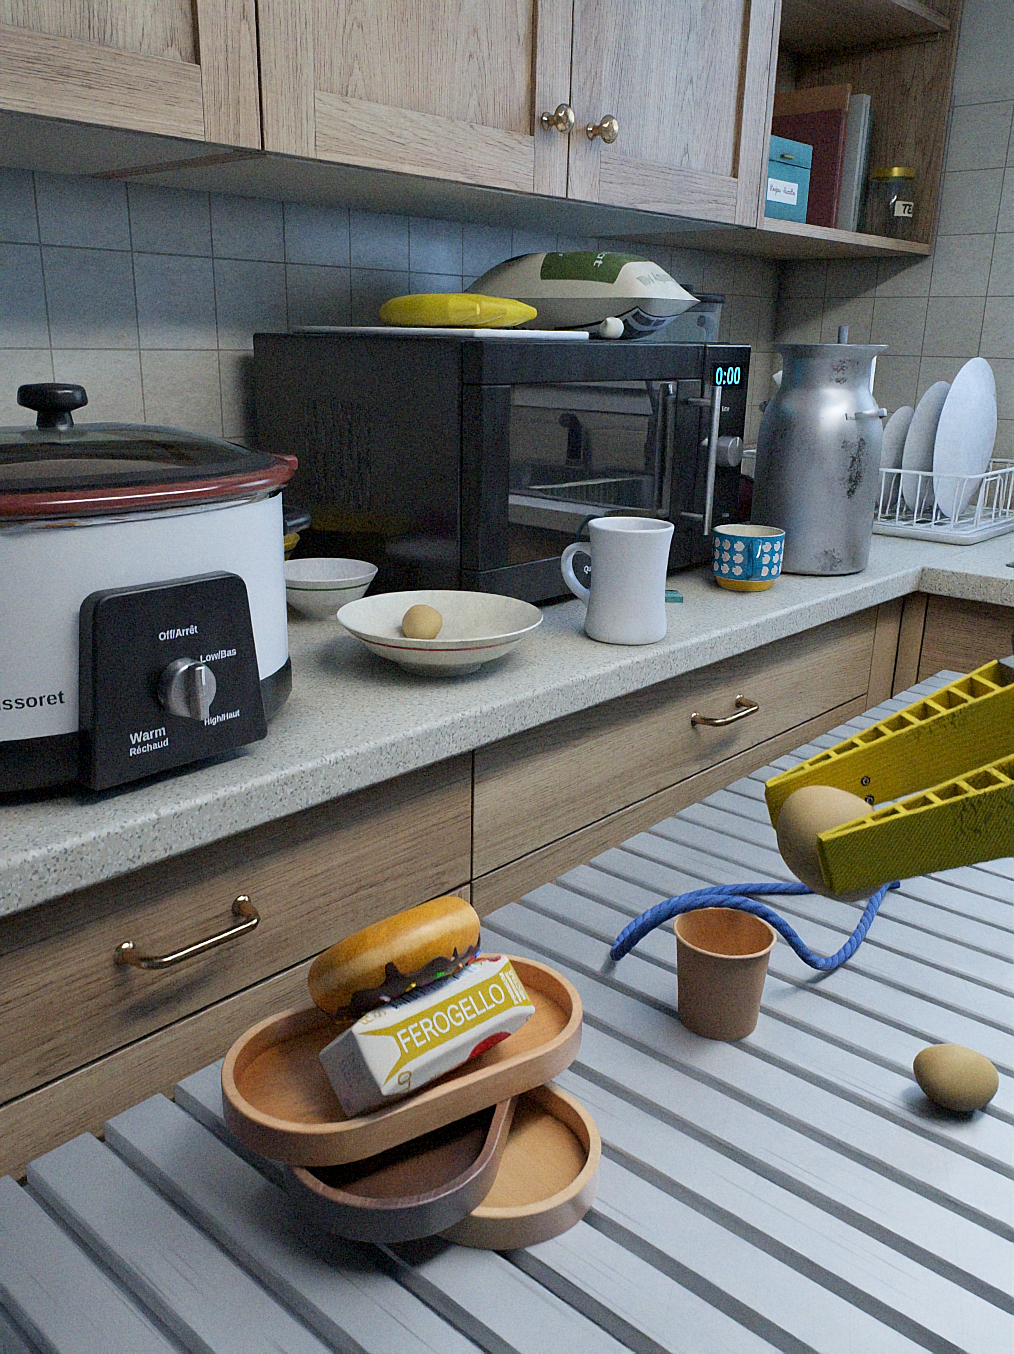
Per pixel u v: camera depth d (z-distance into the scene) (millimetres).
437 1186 527
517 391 1181
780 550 1392
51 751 725
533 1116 604
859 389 1457
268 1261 513
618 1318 488
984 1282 511
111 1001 779
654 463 1392
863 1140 599
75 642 717
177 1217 538
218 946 839
